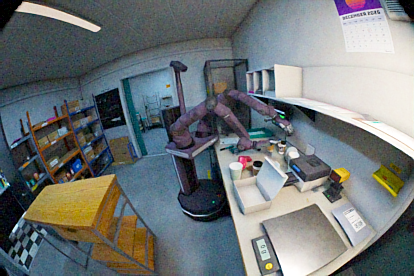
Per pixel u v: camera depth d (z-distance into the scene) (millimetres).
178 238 1288
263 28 1019
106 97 2436
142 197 1937
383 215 214
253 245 424
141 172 2616
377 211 259
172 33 1693
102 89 2350
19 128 659
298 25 570
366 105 332
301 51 684
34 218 315
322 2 258
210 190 1652
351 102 423
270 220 487
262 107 884
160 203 1814
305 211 479
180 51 2210
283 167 880
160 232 1360
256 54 1406
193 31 1749
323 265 235
